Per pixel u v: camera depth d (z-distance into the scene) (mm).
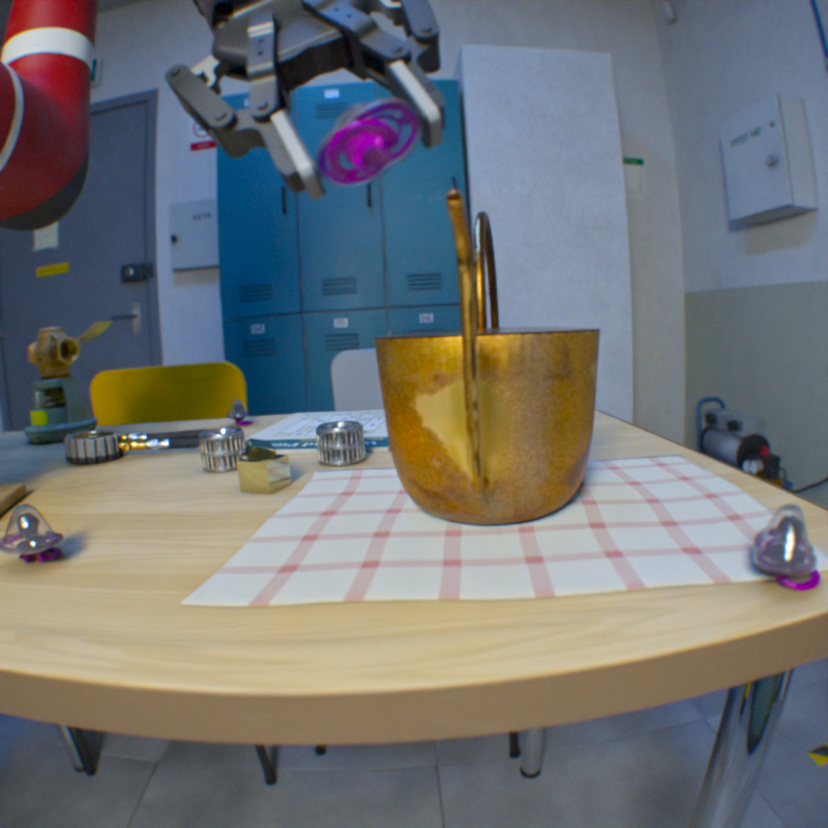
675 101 2205
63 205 437
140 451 617
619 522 324
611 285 1924
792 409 1696
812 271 1515
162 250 2258
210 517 373
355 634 218
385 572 276
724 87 1798
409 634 217
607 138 1836
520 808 832
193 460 559
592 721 1056
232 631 220
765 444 1650
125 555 301
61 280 2242
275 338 1869
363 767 965
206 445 499
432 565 282
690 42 1949
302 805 855
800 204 1420
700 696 1073
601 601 232
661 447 511
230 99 1720
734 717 272
